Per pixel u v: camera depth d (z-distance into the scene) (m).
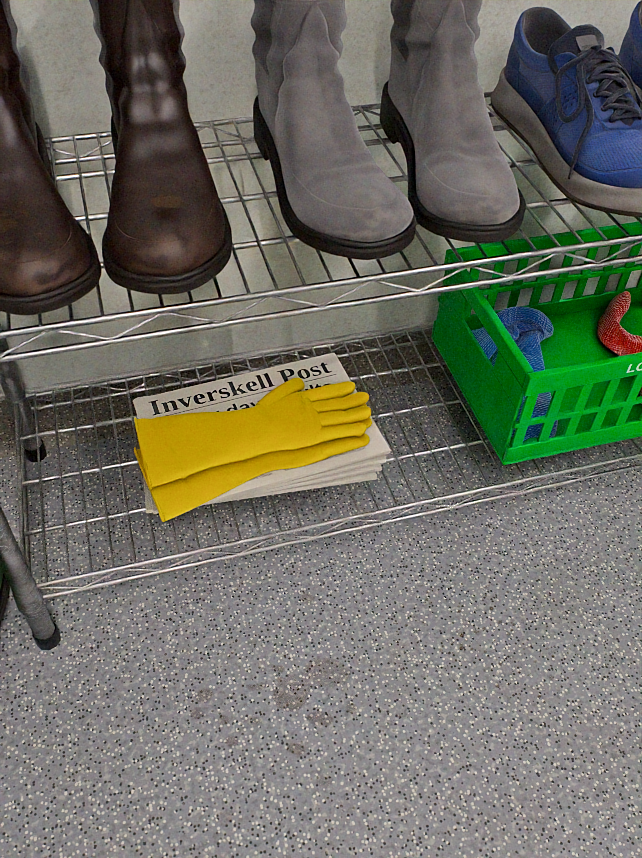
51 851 0.803
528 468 1.162
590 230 1.082
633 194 0.724
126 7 0.643
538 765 0.876
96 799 0.837
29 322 1.015
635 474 1.161
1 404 1.092
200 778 0.855
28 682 0.920
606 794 0.858
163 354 1.116
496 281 0.730
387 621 0.988
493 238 0.699
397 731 0.896
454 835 0.825
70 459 1.145
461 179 0.704
